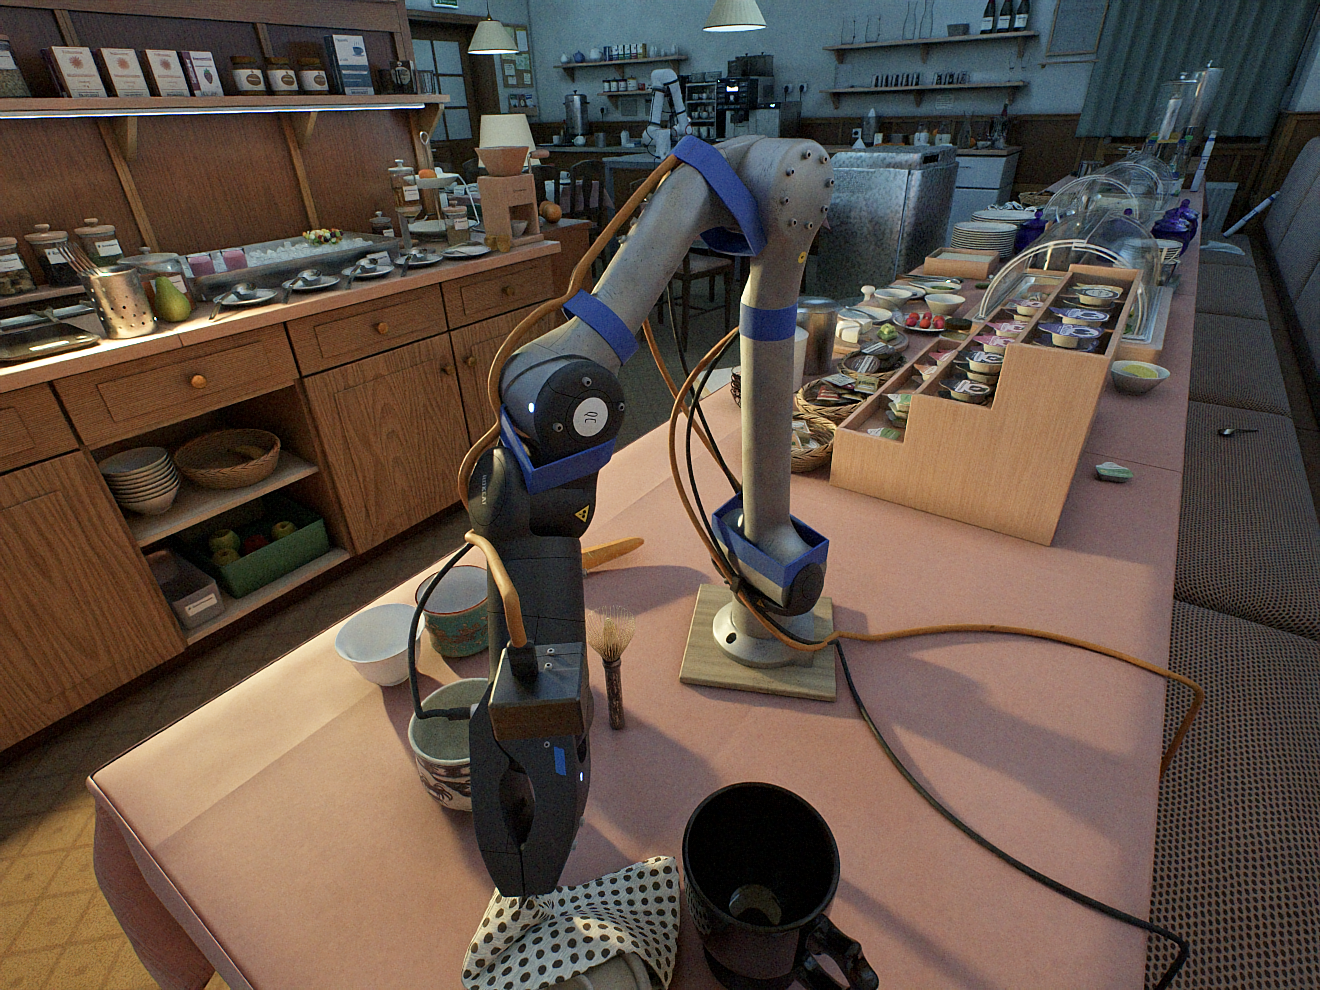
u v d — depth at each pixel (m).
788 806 0.452
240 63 1.858
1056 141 5.258
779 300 0.517
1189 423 1.855
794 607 0.641
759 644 0.693
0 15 1.565
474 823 0.393
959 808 0.558
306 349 1.746
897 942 0.471
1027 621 0.754
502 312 2.252
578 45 7.314
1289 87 4.432
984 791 0.571
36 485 1.370
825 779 0.586
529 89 7.786
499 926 0.412
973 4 5.201
